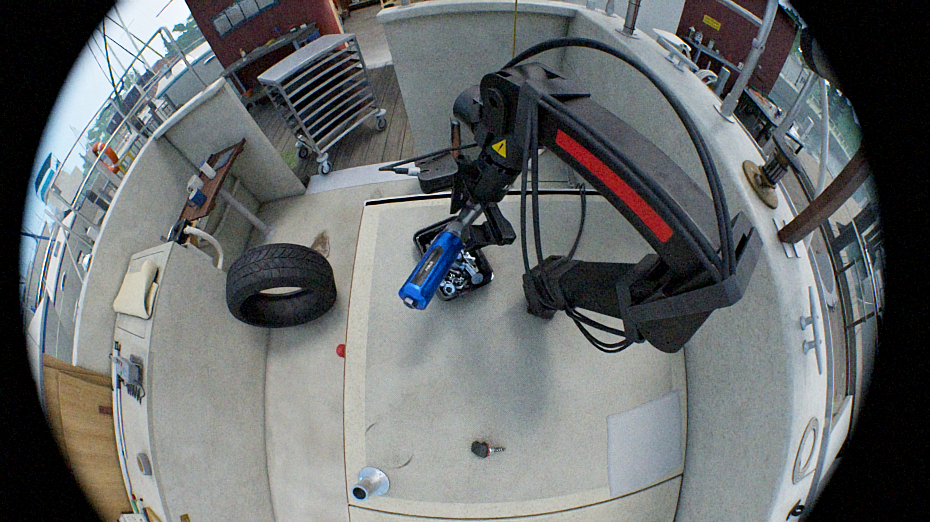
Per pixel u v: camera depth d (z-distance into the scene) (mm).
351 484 423
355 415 484
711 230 123
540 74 202
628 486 359
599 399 449
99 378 431
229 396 1028
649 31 944
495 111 231
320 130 1633
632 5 403
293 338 1452
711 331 368
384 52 2855
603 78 669
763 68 1178
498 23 810
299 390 1327
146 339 603
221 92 896
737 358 281
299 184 1799
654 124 490
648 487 352
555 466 408
